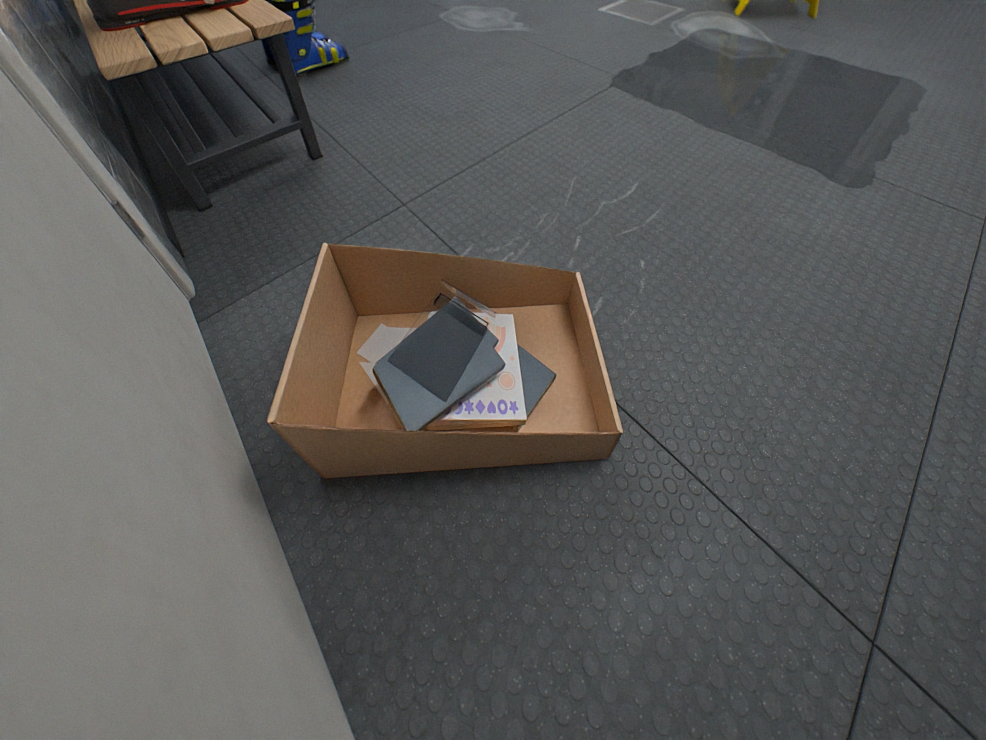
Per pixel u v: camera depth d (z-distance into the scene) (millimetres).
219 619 324
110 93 1408
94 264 481
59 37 1021
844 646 495
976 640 497
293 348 554
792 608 520
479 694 474
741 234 991
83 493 257
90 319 395
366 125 1391
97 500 266
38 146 519
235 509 482
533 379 720
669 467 636
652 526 583
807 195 1089
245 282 915
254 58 1824
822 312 830
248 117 1446
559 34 1961
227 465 539
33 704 165
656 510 597
